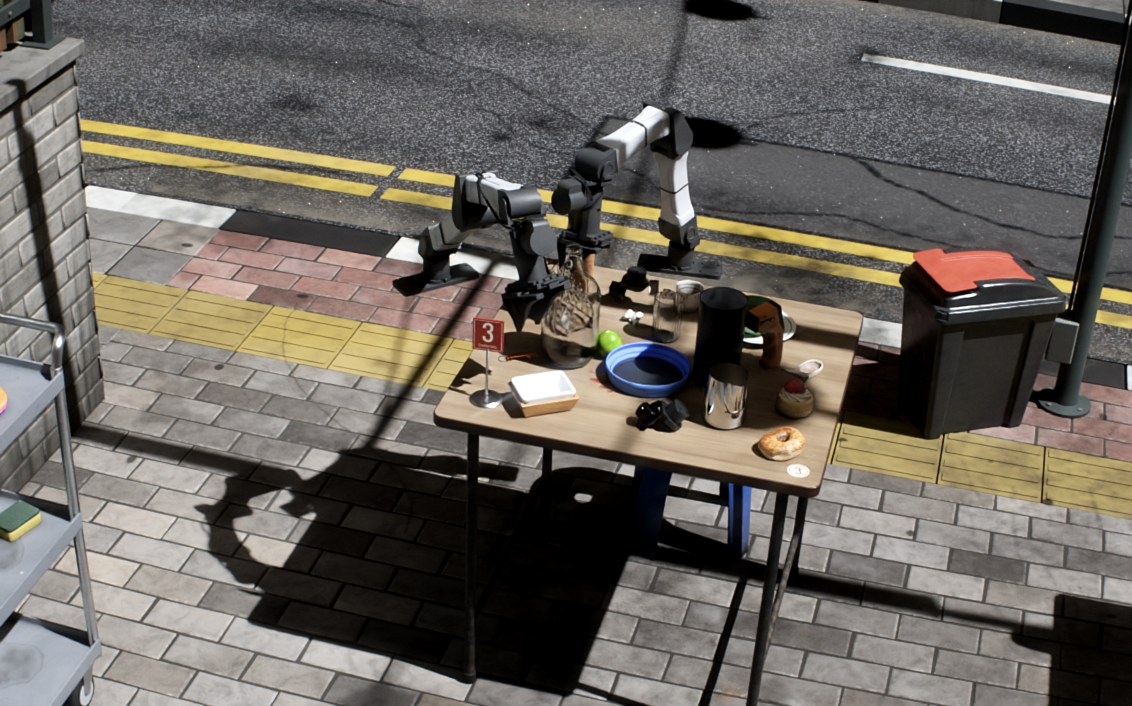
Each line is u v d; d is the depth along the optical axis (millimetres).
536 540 4391
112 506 4363
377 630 4037
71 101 4273
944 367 4790
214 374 4952
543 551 4354
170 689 3788
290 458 4617
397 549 4312
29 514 3437
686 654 4053
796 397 3557
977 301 4704
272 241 5691
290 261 5579
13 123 4011
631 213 6050
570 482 4628
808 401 3567
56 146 4246
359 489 4519
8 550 3378
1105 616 4274
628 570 4311
